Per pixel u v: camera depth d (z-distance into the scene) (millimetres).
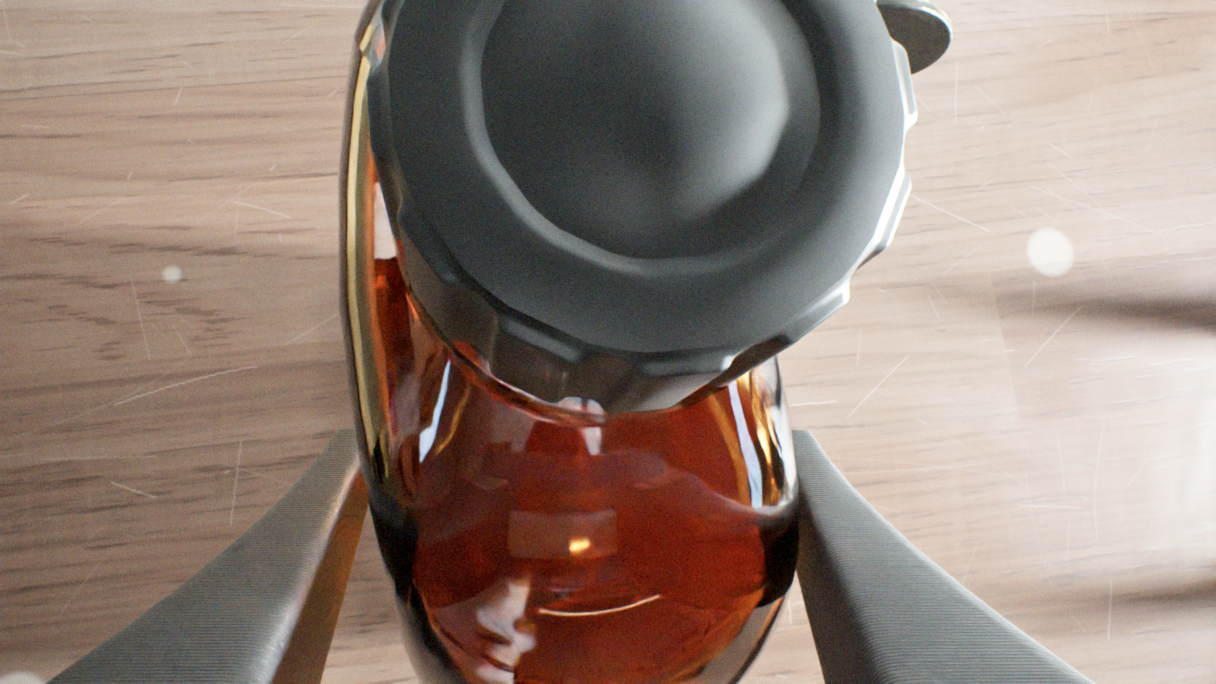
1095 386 287
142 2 276
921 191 292
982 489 277
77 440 252
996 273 290
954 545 273
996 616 86
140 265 262
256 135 272
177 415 256
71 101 268
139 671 78
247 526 253
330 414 261
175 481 253
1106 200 299
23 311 257
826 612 94
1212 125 308
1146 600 277
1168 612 277
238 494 254
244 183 270
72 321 258
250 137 272
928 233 290
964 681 78
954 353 284
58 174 264
